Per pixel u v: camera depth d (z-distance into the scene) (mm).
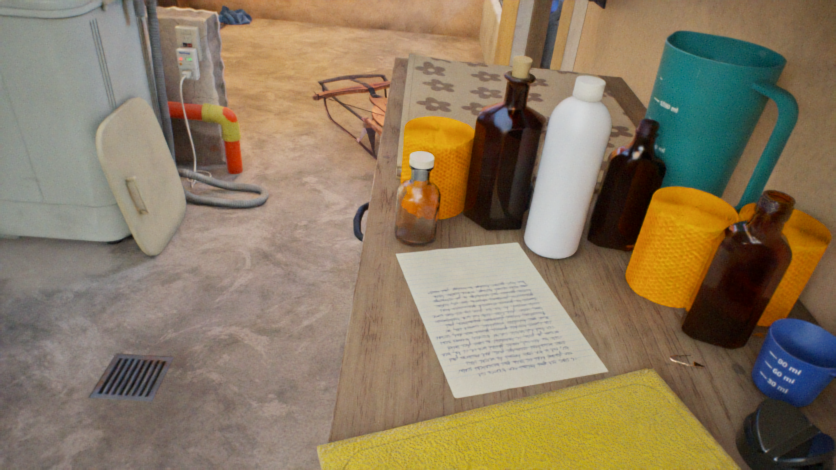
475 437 444
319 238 2032
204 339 1592
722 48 692
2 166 1701
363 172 2457
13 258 1802
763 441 448
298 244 1992
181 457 1293
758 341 582
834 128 619
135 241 1927
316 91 3170
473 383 503
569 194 615
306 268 1887
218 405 1417
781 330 532
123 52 1746
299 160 2496
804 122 667
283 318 1687
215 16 2184
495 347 542
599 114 575
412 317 567
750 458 455
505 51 2969
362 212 825
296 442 1350
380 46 3949
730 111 617
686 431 466
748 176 769
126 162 1716
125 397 1413
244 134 2657
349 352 522
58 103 1589
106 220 1813
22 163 1695
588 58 1525
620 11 1307
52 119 1616
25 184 1735
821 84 644
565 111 582
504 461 430
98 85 1625
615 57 1318
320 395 1469
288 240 2006
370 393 485
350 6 4207
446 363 520
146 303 1689
